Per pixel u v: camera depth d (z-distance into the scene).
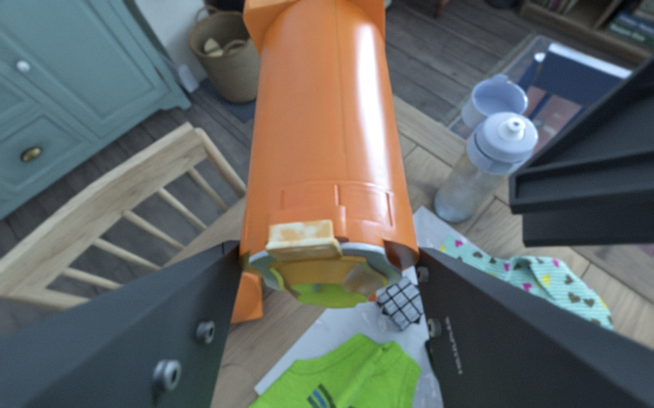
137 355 0.055
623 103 0.085
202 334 0.081
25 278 0.447
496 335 0.070
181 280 0.075
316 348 0.466
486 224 0.534
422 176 0.581
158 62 1.423
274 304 0.498
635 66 1.623
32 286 0.463
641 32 1.551
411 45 1.794
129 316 0.055
